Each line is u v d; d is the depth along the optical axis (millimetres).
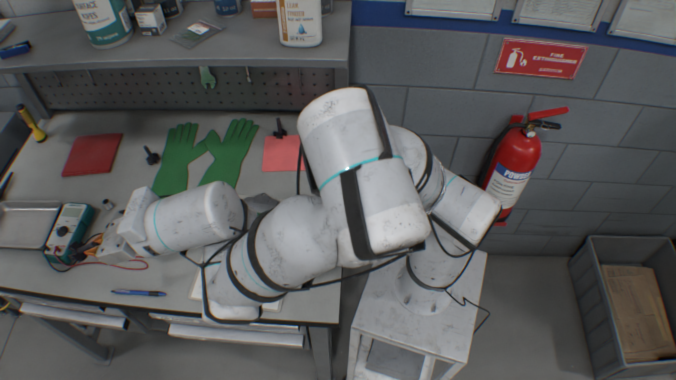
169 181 1163
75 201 1122
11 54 870
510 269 1968
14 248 1012
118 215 1092
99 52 861
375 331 1012
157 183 1156
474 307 1046
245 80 1209
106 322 1135
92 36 840
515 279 1933
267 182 1161
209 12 951
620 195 1585
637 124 1275
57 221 1028
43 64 846
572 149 1398
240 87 1231
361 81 1237
